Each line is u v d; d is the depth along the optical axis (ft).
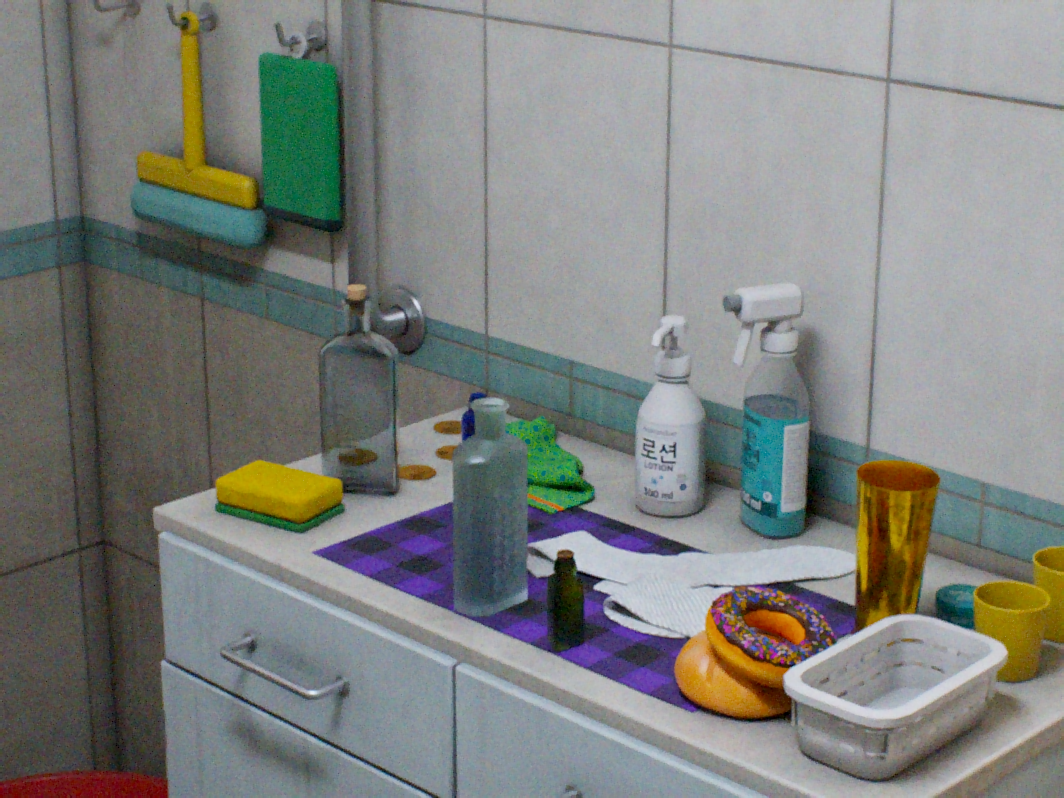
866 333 6.483
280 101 7.964
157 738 9.851
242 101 8.334
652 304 7.069
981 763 5.257
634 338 7.162
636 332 7.149
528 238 7.404
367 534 6.610
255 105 8.284
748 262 6.741
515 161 7.362
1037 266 6.011
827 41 6.335
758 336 6.783
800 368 6.693
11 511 9.390
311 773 6.489
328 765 6.418
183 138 8.420
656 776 5.430
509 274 7.512
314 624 6.303
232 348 8.752
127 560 9.680
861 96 6.296
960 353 6.260
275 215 8.144
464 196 7.580
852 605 6.116
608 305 7.211
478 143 7.469
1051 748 5.563
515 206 7.412
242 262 8.572
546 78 7.169
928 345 6.333
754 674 5.371
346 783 6.375
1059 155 5.882
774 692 5.445
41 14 8.930
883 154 6.289
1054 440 6.104
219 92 8.422
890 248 6.349
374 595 6.189
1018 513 6.244
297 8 7.978
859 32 6.249
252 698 6.618
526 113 7.272
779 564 6.357
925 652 5.573
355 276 7.715
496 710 5.811
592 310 7.268
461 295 7.711
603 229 7.146
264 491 6.662
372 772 6.271
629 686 5.644
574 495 6.896
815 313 6.602
